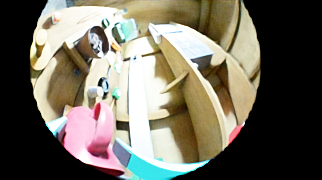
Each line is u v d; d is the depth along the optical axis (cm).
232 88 15.7
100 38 21.9
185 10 84.2
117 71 48.6
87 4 54.1
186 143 13.3
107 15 40.0
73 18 11.2
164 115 27.0
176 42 44.3
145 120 26.3
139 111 30.5
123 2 71.6
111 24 47.9
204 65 36.5
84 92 15.9
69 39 10.2
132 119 27.4
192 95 22.4
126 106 37.3
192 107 21.6
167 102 35.2
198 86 18.3
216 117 7.2
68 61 11.5
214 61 34.0
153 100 38.1
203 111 13.8
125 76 56.7
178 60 33.4
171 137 18.9
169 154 10.8
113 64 45.1
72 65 13.1
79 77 15.4
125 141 19.6
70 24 10.7
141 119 27.0
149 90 43.8
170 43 39.1
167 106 33.3
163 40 52.0
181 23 103.9
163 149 14.2
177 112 26.4
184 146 12.2
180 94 36.7
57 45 7.0
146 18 96.3
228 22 31.3
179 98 35.0
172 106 32.6
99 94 18.5
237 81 12.2
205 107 13.2
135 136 20.0
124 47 80.0
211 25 69.1
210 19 65.4
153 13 90.8
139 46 91.7
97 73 26.4
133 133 21.3
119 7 76.3
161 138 19.8
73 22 11.8
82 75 17.1
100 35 21.6
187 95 27.0
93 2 56.3
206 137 6.8
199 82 17.7
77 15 12.8
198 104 17.5
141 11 86.8
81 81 16.0
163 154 11.6
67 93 8.9
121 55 65.1
